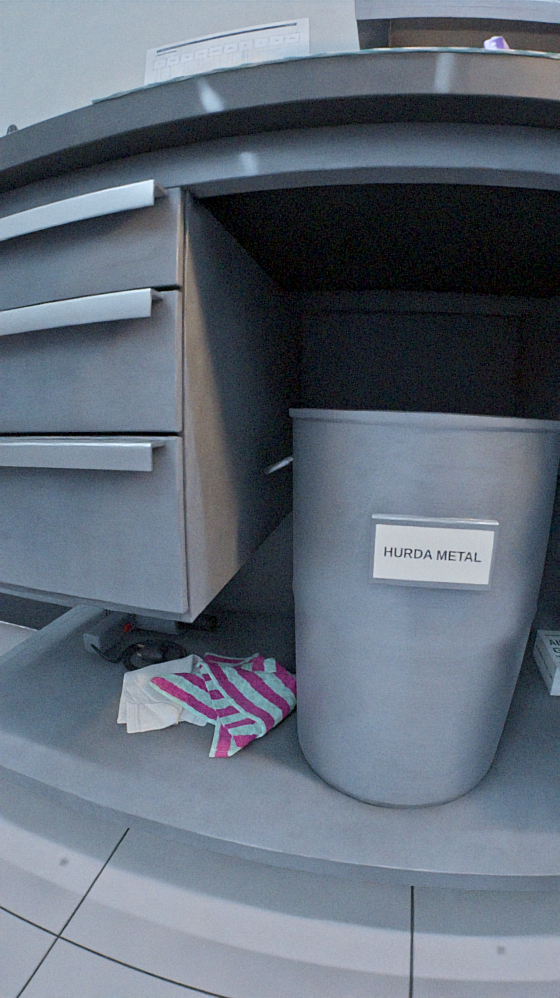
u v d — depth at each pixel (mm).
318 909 509
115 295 346
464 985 382
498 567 425
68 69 943
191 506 416
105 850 587
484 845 432
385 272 730
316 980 409
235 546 553
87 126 320
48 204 378
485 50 242
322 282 816
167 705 687
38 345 400
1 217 392
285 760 596
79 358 392
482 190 399
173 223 350
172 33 869
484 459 399
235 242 484
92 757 578
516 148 282
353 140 310
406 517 416
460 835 451
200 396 421
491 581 405
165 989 390
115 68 918
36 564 445
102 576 427
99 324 381
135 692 732
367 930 473
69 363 395
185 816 491
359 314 914
